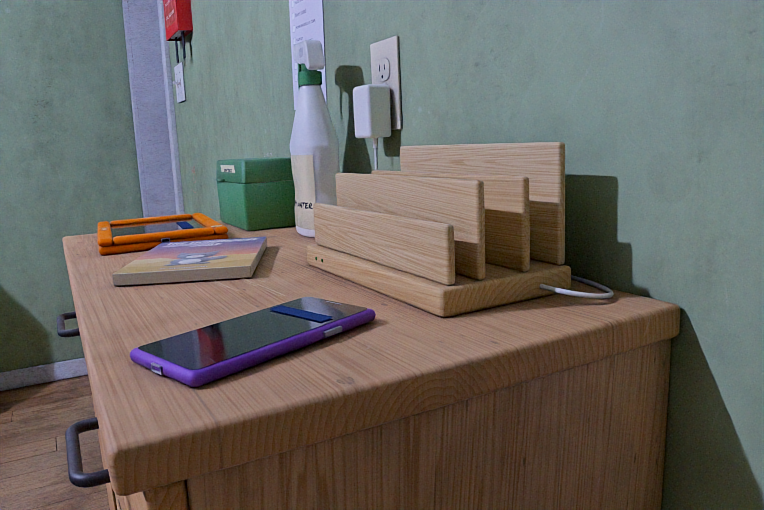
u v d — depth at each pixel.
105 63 2.759
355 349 0.386
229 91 1.438
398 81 0.764
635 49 0.462
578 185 0.531
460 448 0.375
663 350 0.460
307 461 0.325
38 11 2.599
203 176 1.781
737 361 0.420
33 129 2.656
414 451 0.358
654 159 0.460
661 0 0.436
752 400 0.413
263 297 0.531
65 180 2.747
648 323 0.434
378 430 0.344
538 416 0.404
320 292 0.540
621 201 0.493
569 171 0.538
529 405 0.398
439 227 0.447
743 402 0.419
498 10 0.591
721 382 0.433
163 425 0.289
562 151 0.482
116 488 0.272
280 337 0.383
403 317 0.452
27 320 2.747
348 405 0.323
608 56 0.485
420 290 0.463
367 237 0.550
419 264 0.477
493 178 0.498
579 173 0.528
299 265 0.665
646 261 0.478
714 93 0.411
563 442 0.419
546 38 0.541
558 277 0.492
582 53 0.508
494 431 0.387
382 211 0.578
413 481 0.361
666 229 0.459
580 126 0.520
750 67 0.387
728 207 0.413
